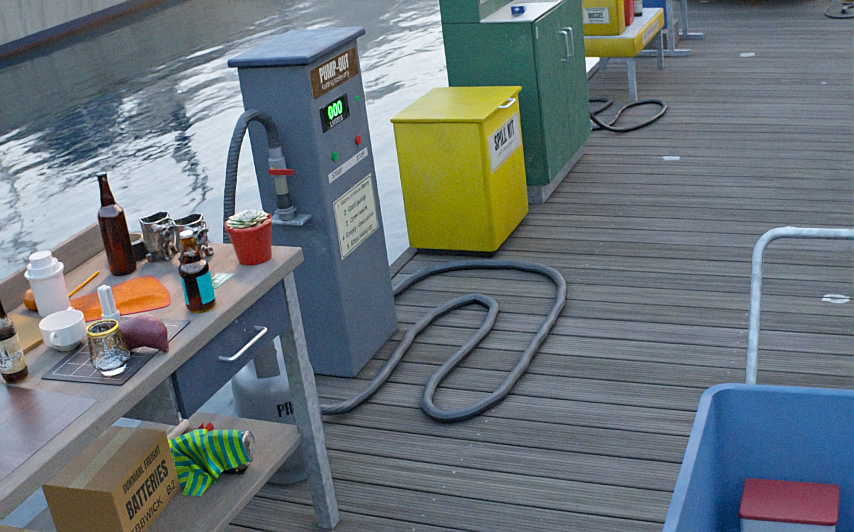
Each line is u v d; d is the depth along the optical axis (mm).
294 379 2923
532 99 5104
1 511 1871
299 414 2969
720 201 5074
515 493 3161
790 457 2288
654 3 7828
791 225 4709
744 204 5003
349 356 3892
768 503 2201
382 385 3859
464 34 5103
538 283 4485
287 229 3768
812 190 5062
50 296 2557
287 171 3554
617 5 6608
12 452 2016
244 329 2630
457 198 4704
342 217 3777
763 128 6018
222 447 2790
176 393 2408
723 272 4358
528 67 5046
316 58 3499
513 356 3936
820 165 5364
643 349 3860
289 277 2823
